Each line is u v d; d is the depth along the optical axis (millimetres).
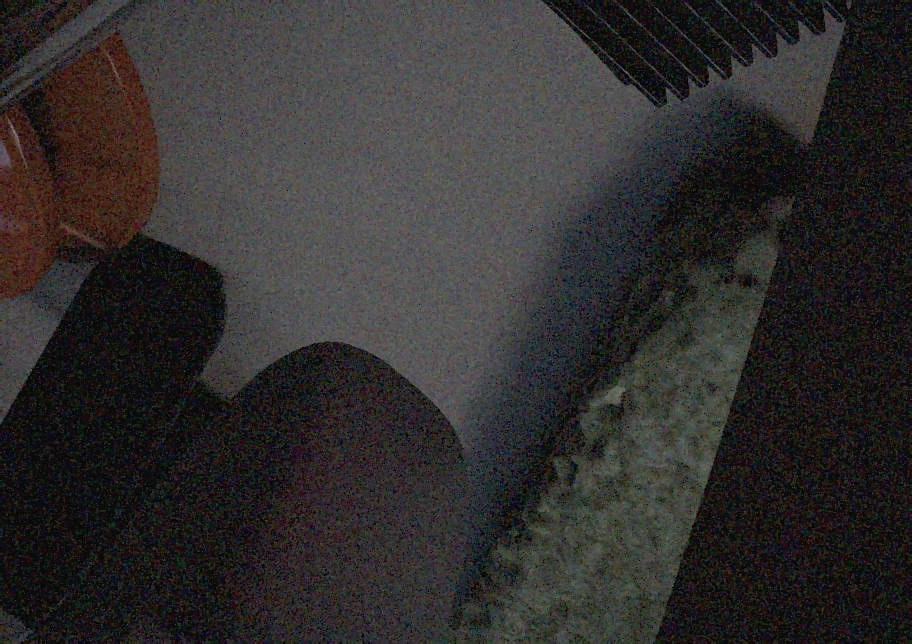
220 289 328
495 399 306
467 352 302
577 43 243
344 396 131
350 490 125
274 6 275
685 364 232
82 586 320
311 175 296
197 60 294
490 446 316
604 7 218
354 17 266
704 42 215
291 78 283
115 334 330
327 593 121
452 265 289
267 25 278
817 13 204
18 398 331
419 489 130
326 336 324
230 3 280
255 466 124
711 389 232
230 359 349
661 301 237
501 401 305
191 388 322
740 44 212
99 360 329
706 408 233
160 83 305
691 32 214
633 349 241
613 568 268
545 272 277
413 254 294
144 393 323
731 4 207
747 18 208
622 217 259
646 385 239
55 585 312
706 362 228
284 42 279
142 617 112
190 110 304
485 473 322
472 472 324
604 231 264
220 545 119
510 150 264
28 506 320
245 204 312
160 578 119
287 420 127
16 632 463
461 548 133
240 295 332
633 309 251
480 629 304
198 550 119
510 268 281
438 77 263
